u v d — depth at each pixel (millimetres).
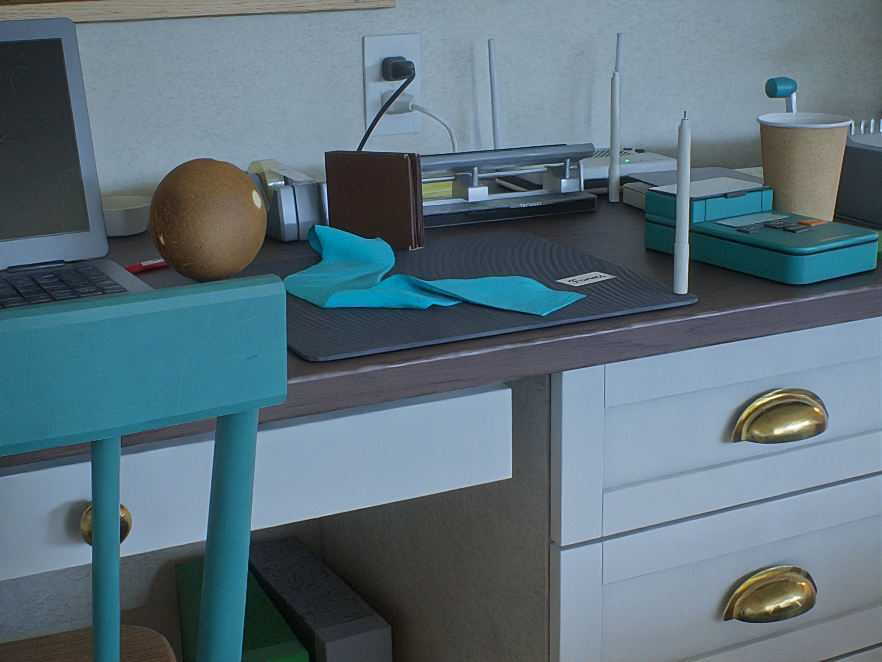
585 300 1116
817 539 1252
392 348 1002
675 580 1189
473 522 1256
